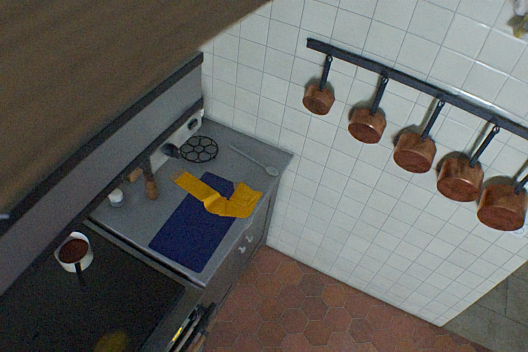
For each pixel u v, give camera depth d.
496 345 2.148
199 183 1.675
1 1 0.115
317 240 2.235
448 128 1.352
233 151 1.834
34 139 0.160
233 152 1.829
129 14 0.181
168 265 1.421
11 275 0.505
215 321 2.157
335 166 1.777
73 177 0.564
